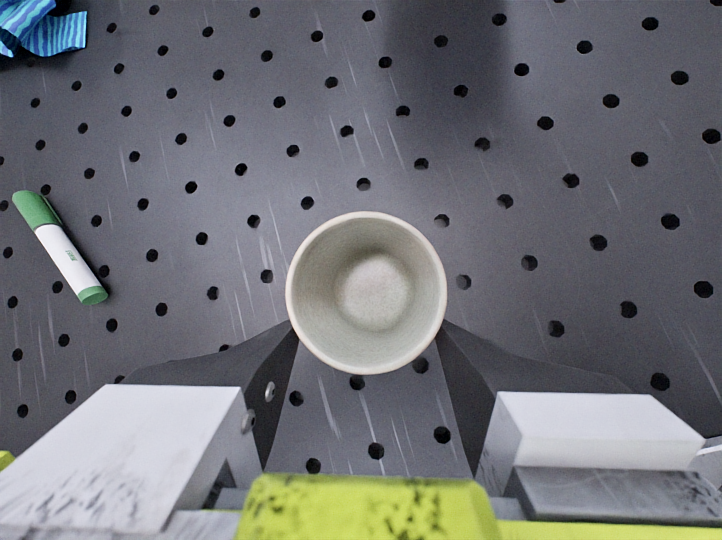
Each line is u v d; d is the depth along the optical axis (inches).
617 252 7.18
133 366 8.58
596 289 7.14
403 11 8.83
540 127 8.29
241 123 9.12
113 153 9.65
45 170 9.95
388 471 7.26
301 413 7.74
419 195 8.04
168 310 8.65
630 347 6.88
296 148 9.00
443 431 7.64
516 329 7.27
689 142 7.27
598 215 7.34
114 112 9.86
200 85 9.51
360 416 7.52
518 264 7.46
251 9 9.63
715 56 7.44
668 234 7.07
